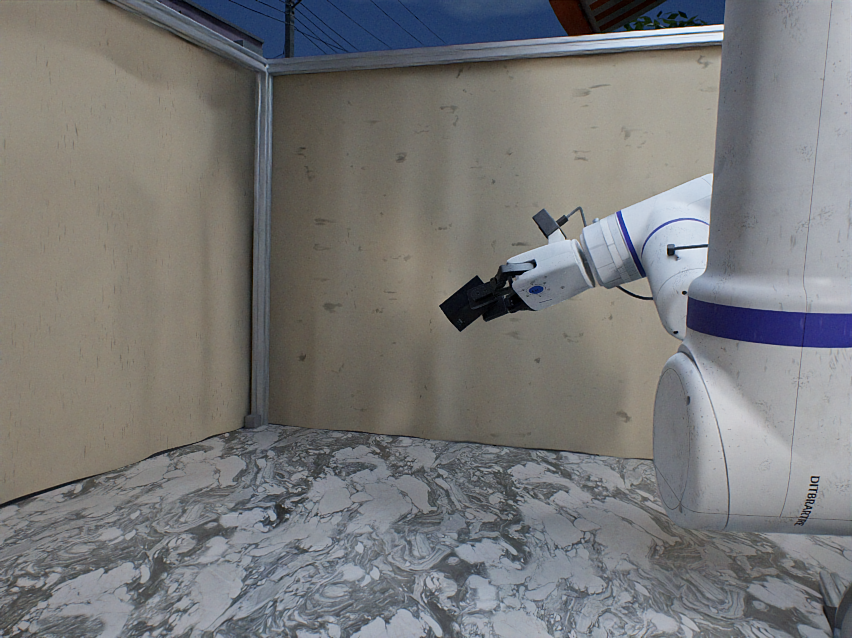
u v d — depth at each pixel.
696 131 1.513
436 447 1.627
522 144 1.620
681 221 0.969
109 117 1.345
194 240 1.589
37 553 0.971
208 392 1.670
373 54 1.680
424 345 1.711
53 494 1.225
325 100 1.765
